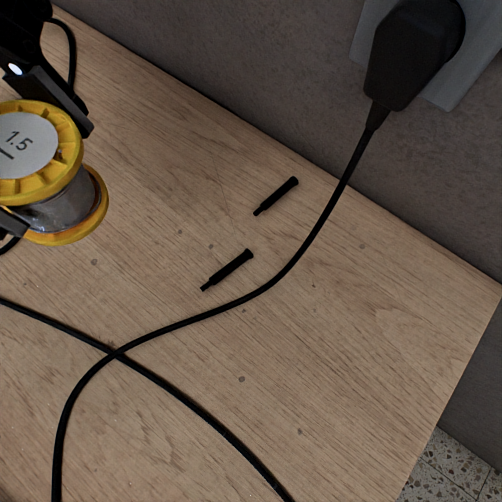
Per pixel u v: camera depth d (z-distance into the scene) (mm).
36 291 344
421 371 326
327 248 364
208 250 361
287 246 364
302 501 289
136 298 344
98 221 188
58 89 153
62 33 460
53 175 147
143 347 328
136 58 447
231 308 339
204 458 299
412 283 354
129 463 296
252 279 352
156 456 299
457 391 723
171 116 417
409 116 272
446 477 1080
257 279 352
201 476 294
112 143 403
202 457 299
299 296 347
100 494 288
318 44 271
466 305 347
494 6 142
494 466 1064
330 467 298
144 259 357
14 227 147
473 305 347
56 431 303
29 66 143
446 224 343
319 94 313
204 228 369
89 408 310
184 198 381
